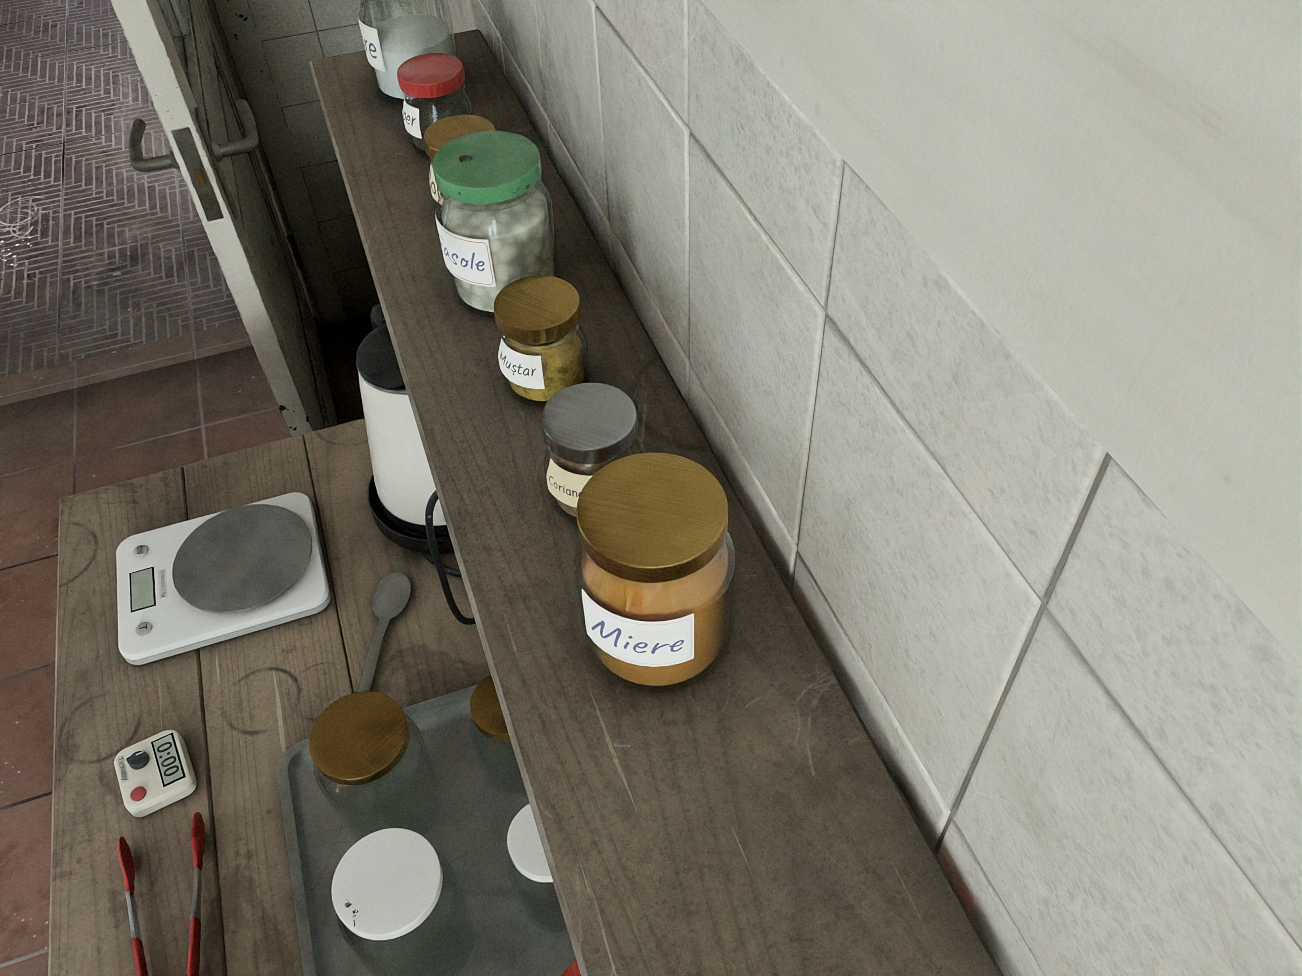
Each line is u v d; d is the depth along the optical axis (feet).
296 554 3.739
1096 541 0.946
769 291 1.547
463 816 3.174
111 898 3.046
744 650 1.697
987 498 1.110
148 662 3.560
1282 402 0.703
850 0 1.095
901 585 1.386
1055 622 1.061
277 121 7.819
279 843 3.141
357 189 2.616
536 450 2.005
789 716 1.616
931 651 1.354
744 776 1.553
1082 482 0.943
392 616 3.643
